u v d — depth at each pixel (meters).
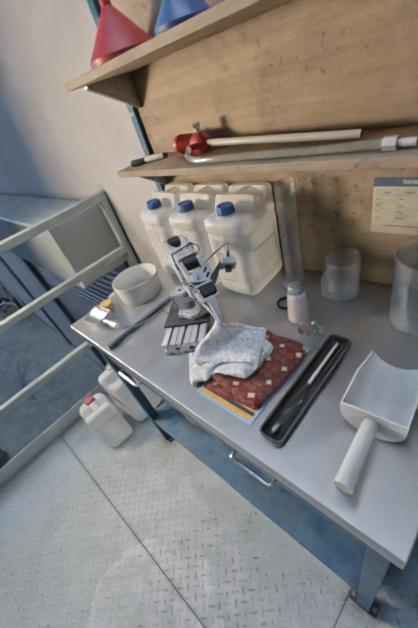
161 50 0.633
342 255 0.855
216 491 1.355
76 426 1.849
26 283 5.962
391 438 0.511
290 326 0.804
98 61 0.734
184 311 0.871
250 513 1.255
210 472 1.425
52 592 1.231
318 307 0.830
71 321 5.146
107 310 1.049
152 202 1.012
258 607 1.038
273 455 0.564
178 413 1.477
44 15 1.075
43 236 1.640
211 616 1.052
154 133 1.037
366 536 0.444
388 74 0.553
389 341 0.686
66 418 1.821
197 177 1.035
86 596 1.191
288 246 0.963
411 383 0.582
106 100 1.141
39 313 8.069
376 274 0.823
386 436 0.515
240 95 0.758
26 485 1.634
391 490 0.476
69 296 4.129
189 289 0.790
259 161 0.666
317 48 0.598
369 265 0.820
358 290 0.839
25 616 1.195
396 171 0.641
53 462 1.699
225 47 0.710
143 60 0.714
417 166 0.470
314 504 0.512
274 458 0.560
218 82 0.774
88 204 1.538
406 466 0.495
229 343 0.729
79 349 1.739
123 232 1.720
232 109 0.796
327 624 0.966
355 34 0.549
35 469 1.695
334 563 0.918
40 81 1.344
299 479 0.522
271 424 0.605
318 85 0.636
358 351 0.688
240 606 1.052
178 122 0.940
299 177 0.792
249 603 1.051
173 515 1.328
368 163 0.512
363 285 0.849
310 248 0.912
